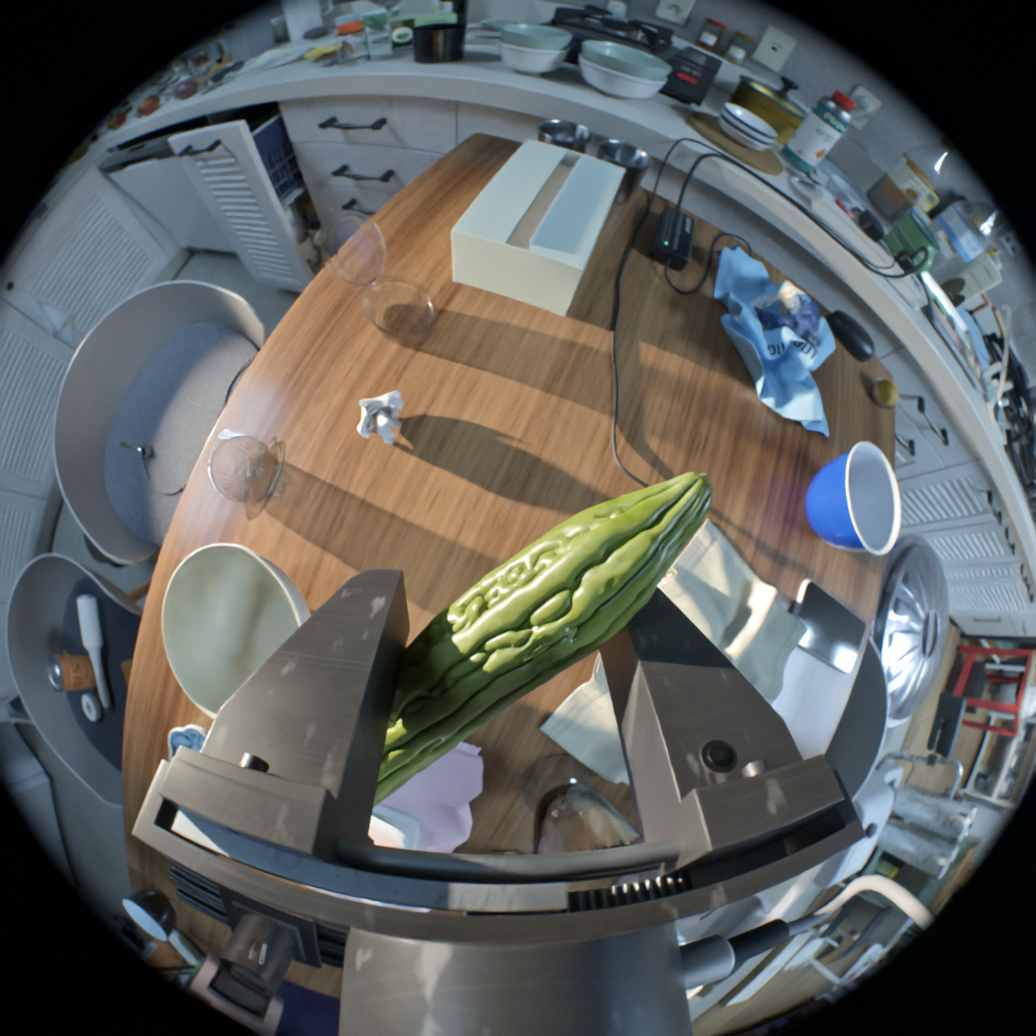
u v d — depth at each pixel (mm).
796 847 54
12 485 562
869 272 353
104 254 611
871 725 496
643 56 279
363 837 63
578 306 370
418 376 342
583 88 338
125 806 232
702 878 53
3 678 492
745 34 243
